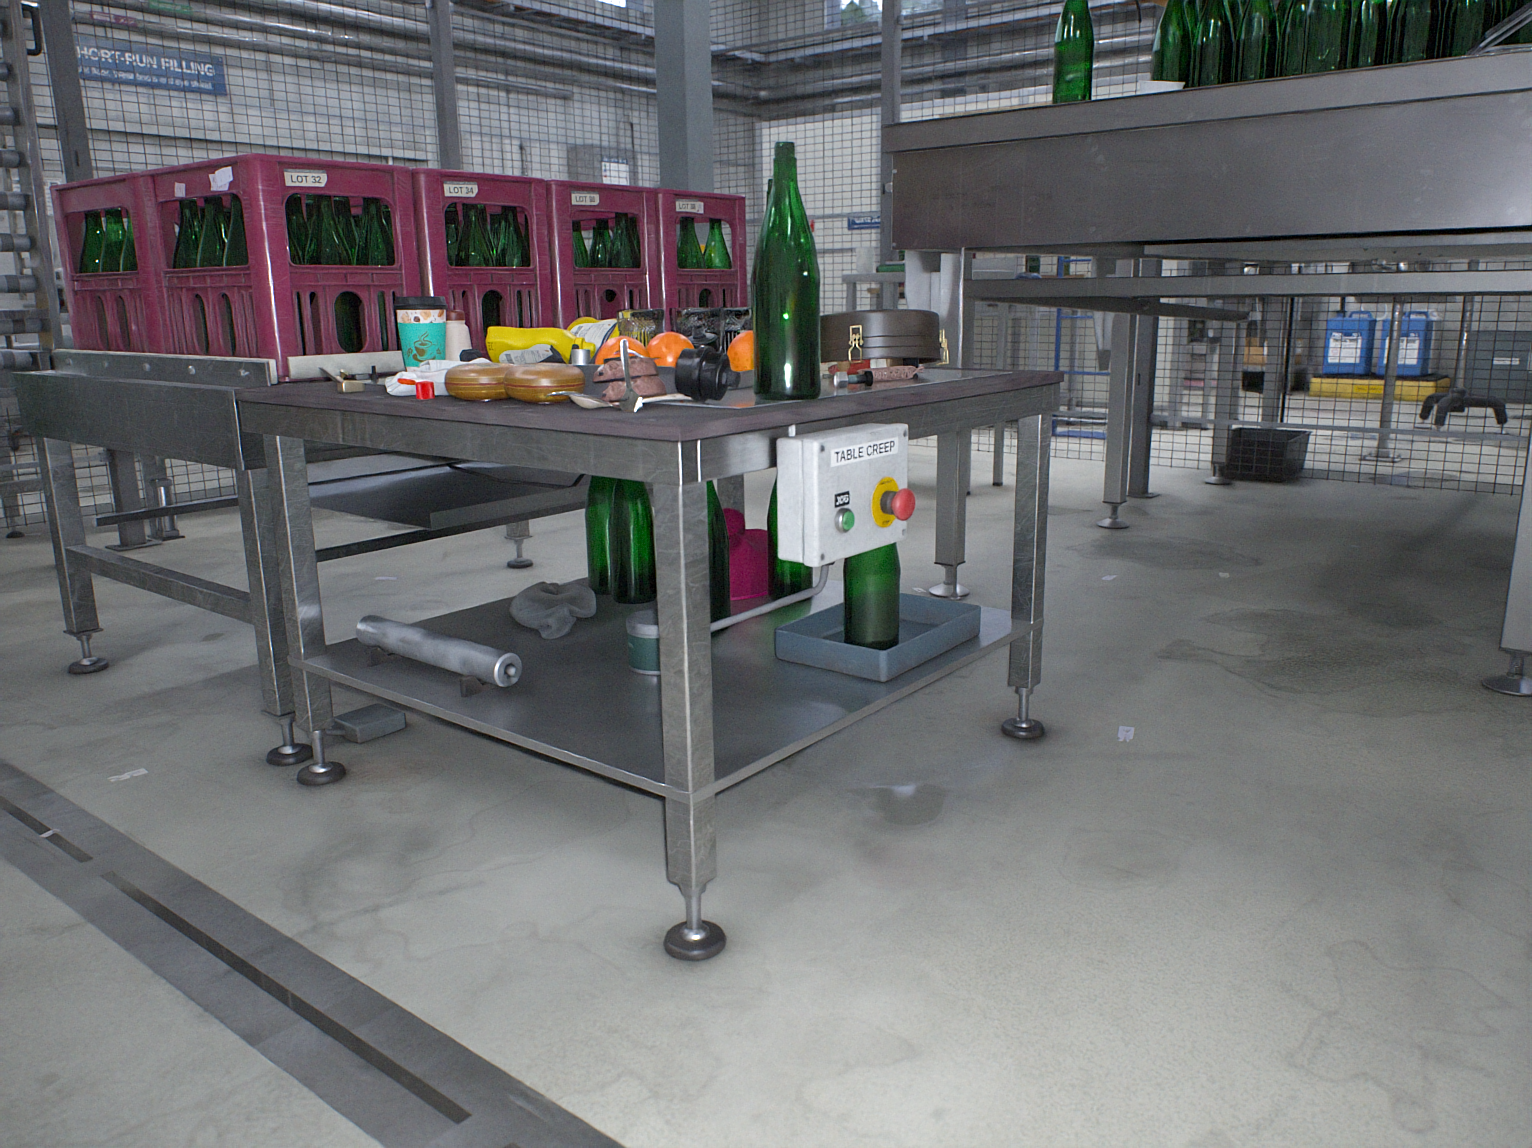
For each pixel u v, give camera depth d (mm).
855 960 1381
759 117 11538
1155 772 1905
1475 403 6092
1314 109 2087
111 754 2039
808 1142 1087
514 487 2690
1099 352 3746
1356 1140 1080
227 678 2440
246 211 1839
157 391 1962
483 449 1441
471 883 1574
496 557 3535
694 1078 1177
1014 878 1568
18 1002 1320
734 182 11379
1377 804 1776
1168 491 4520
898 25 4704
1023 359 6902
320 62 7910
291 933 1456
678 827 1363
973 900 1513
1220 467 4668
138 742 2093
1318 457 5358
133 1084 1180
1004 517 4049
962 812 1768
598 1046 1229
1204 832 1693
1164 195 2307
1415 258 4801
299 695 1878
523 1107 1139
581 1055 1215
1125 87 6231
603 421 1291
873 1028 1253
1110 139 2352
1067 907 1493
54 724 2187
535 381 1448
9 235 3141
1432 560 3336
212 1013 1295
